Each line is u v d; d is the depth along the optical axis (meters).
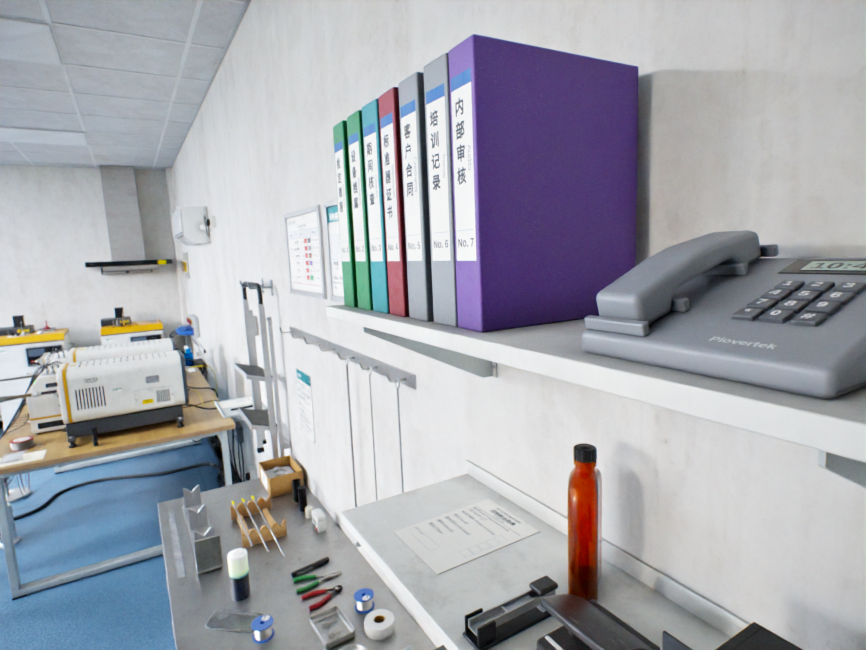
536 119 0.579
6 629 2.672
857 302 0.352
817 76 0.509
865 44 0.475
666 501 0.713
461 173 0.574
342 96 1.540
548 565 0.804
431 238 0.644
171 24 2.535
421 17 1.119
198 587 1.677
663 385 0.349
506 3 0.883
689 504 0.682
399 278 0.732
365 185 0.811
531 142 0.579
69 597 2.908
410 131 0.661
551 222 0.605
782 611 0.593
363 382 1.640
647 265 0.446
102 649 2.506
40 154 5.370
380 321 0.739
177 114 4.102
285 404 2.578
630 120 0.651
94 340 6.419
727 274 0.470
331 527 2.012
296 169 2.008
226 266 3.671
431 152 0.622
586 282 0.642
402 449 1.440
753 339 0.344
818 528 0.552
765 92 0.551
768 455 0.588
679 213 0.651
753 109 0.563
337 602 1.578
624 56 0.695
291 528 2.017
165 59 2.972
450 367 1.170
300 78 1.852
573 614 0.596
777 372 0.311
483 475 1.088
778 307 0.372
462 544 0.869
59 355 3.973
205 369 5.343
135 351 3.797
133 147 5.200
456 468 1.195
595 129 0.624
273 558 1.821
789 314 0.356
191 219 4.118
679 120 0.638
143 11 2.392
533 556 0.829
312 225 1.893
